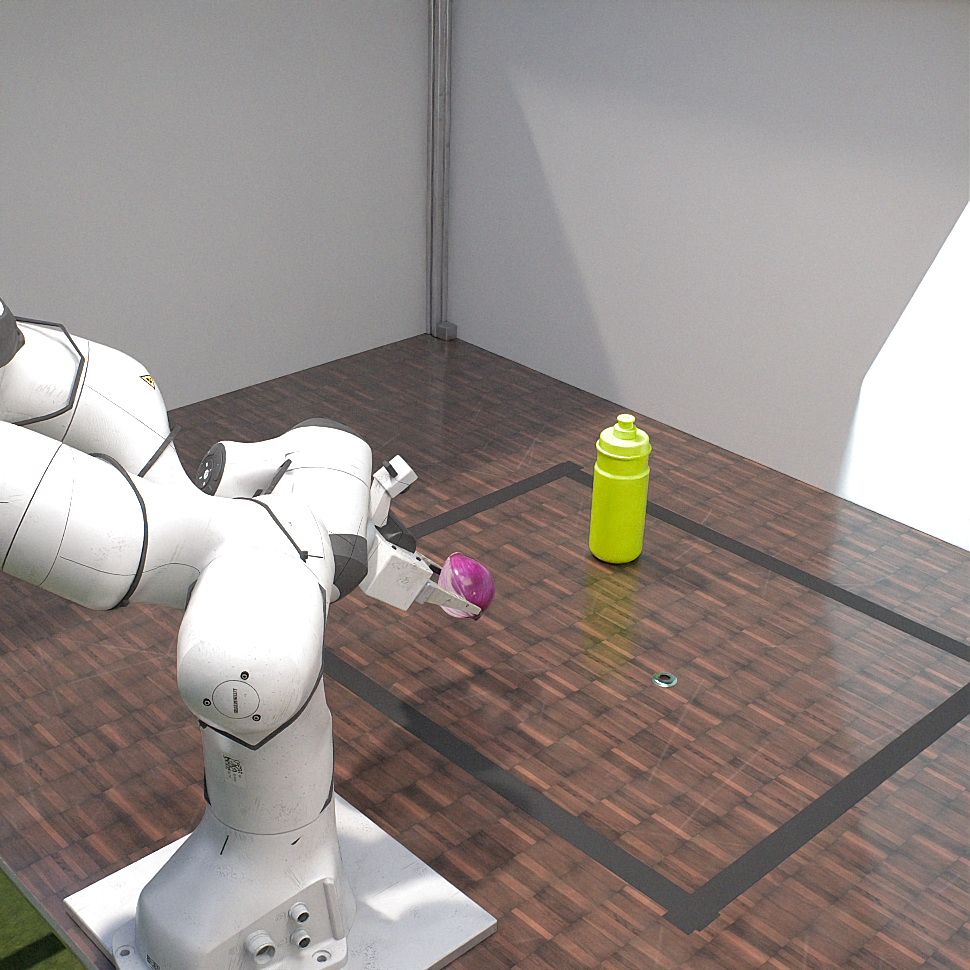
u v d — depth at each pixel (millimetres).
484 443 2201
